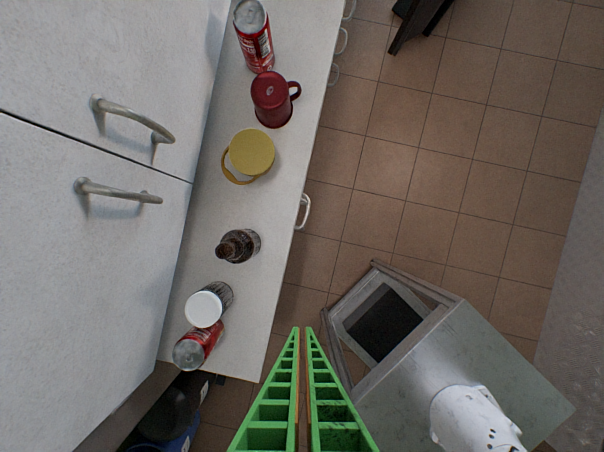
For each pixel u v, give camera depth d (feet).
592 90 4.136
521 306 4.270
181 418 3.221
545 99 4.154
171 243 1.562
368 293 3.822
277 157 1.795
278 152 1.793
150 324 1.533
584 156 4.171
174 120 1.305
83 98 0.801
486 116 4.181
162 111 1.195
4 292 0.705
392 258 4.286
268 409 0.302
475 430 1.600
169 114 1.253
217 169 1.806
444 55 4.163
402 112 4.205
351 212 4.275
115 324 1.207
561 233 4.218
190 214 1.820
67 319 0.930
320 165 4.260
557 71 4.137
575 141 4.166
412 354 1.926
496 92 4.165
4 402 0.776
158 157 1.242
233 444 0.240
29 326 0.796
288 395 0.340
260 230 1.814
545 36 4.123
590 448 3.354
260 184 1.803
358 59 4.192
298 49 1.768
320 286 4.326
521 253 4.241
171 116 1.272
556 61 4.132
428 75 4.178
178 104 1.309
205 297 1.528
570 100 4.147
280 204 1.805
